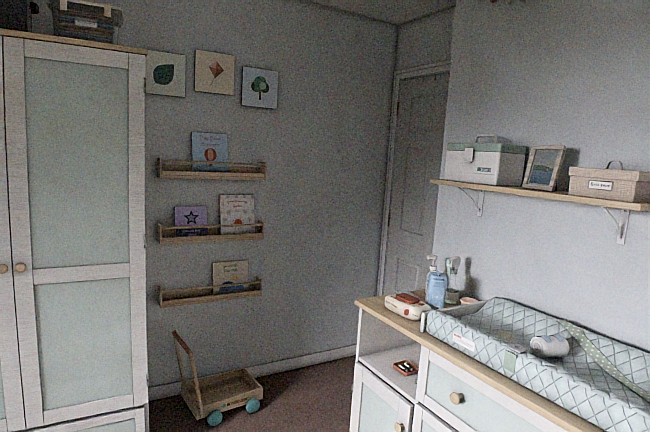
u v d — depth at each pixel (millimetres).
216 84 2308
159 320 2377
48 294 1591
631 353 1214
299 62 2555
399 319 1613
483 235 1805
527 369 1141
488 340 1264
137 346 1788
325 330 2984
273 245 2668
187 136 2294
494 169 1534
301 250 2777
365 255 3056
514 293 1677
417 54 2725
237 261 2546
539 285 1581
